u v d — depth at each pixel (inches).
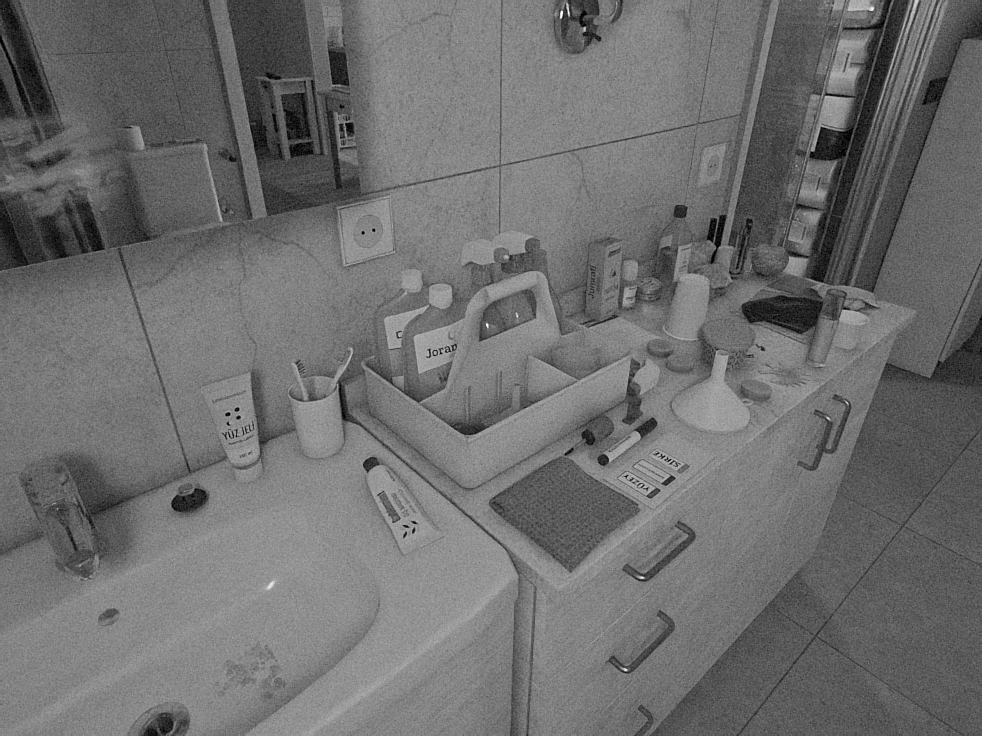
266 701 29.31
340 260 37.17
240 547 33.04
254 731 23.47
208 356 34.05
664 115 52.47
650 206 56.23
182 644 31.57
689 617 47.58
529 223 46.67
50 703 28.60
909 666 62.77
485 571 29.83
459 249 43.08
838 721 58.01
